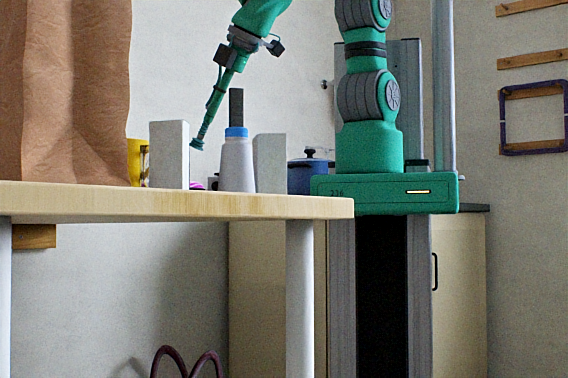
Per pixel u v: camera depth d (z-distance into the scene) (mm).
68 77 969
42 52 935
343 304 1803
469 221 2748
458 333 2649
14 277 1821
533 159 2798
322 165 2279
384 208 1498
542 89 2768
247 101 2489
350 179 1515
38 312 1868
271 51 1403
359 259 1799
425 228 1768
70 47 978
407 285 1769
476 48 2971
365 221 1801
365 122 1601
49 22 944
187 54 2289
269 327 2232
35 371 1855
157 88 2193
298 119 2692
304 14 2743
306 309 1288
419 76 1797
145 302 2129
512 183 2850
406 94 1802
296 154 2676
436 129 1705
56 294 1909
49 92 939
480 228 2816
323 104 2810
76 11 984
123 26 1017
